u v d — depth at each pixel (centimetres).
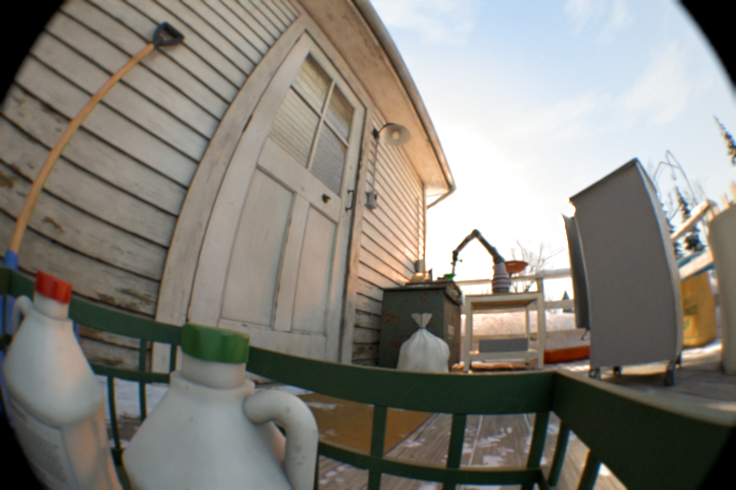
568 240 99.8
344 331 137.5
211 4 55.0
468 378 14.2
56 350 6.3
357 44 149.8
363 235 173.6
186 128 63.4
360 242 162.4
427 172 309.7
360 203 166.5
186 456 7.1
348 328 141.4
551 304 219.9
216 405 9.8
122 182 44.4
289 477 10.0
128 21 24.9
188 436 8.0
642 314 52.8
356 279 154.1
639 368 69.7
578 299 91.4
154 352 49.5
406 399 15.3
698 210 58.6
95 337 34.5
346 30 137.0
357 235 159.6
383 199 209.0
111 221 42.0
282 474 9.9
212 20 59.3
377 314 180.7
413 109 213.5
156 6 32.2
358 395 16.7
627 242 63.5
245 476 7.9
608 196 72.9
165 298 55.7
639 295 55.6
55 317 7.3
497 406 12.8
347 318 141.5
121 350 41.8
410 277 253.4
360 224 164.3
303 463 10.4
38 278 6.1
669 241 54.0
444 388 14.6
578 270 96.7
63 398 5.0
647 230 53.7
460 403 13.8
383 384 16.3
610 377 74.2
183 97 59.6
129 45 31.4
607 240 73.7
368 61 165.8
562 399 9.6
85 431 5.9
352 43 148.9
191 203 65.3
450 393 14.3
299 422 11.1
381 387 16.3
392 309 161.9
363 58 163.1
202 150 70.0
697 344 44.7
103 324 16.5
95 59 21.4
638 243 58.1
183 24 48.3
